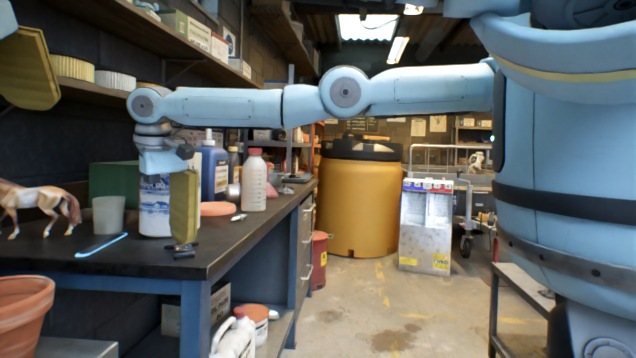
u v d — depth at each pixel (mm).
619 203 285
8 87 613
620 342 351
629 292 289
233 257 774
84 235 825
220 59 1782
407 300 2382
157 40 1297
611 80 203
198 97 588
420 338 1909
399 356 1736
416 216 3153
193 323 671
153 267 649
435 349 1808
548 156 337
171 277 647
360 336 1910
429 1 248
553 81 230
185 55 1508
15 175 916
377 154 3260
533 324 2104
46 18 991
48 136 1011
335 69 588
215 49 1731
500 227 432
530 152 357
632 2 195
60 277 688
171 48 1402
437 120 6952
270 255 1839
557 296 477
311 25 6129
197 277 644
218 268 690
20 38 561
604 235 298
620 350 350
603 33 181
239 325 1249
